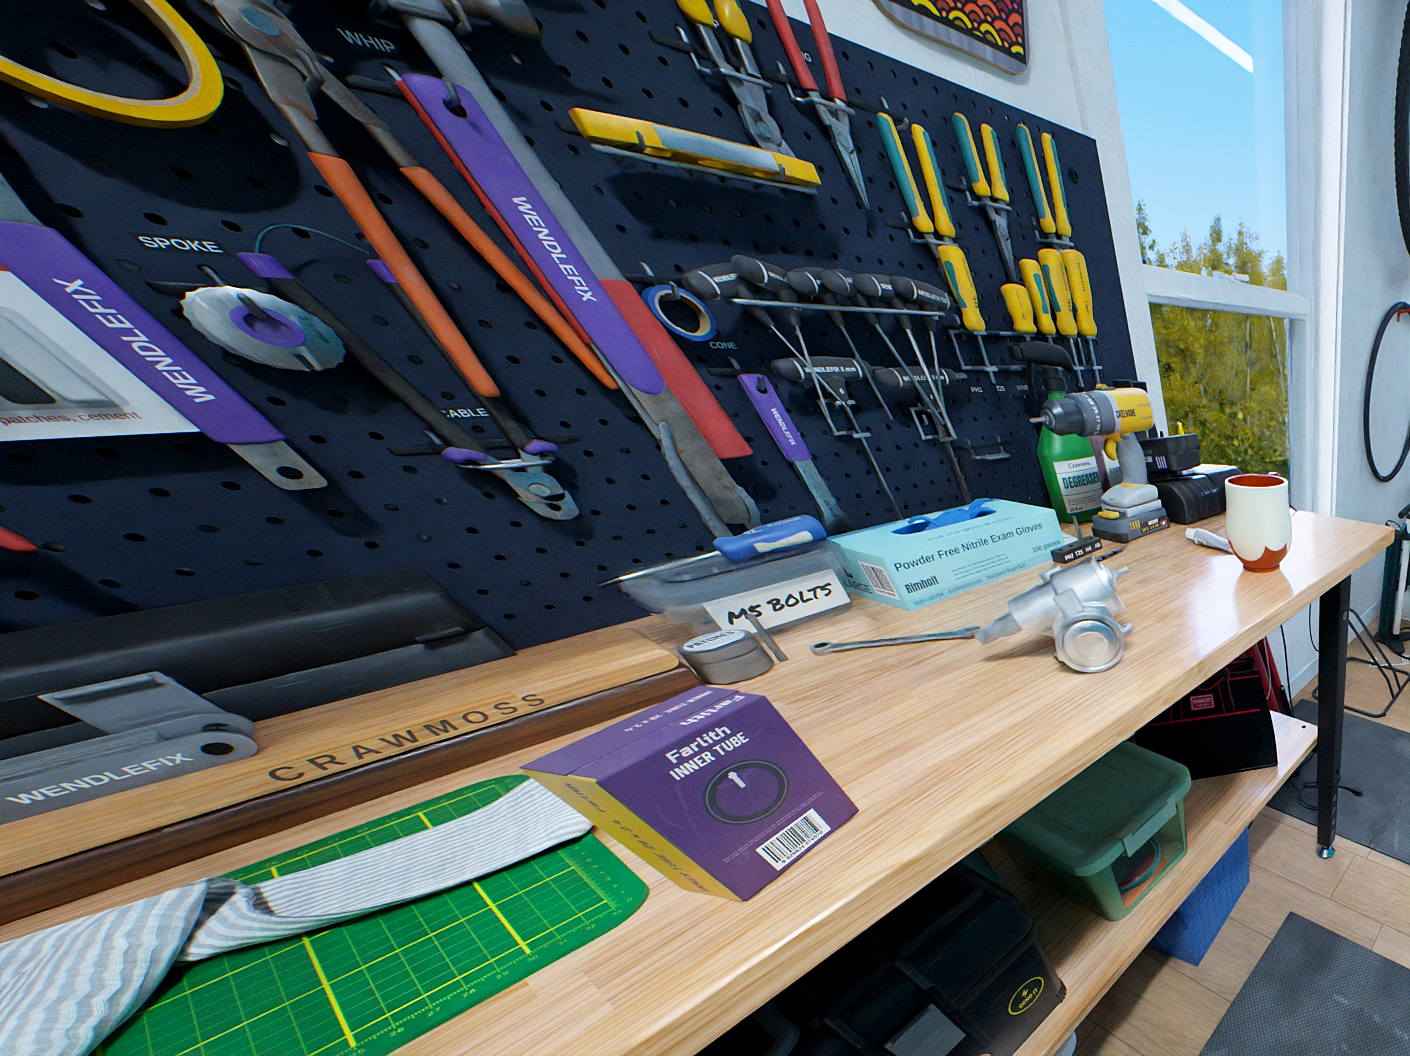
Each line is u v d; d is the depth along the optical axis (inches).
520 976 9.94
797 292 21.77
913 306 26.90
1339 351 66.72
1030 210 30.34
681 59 18.92
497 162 15.17
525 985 9.90
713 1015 10.09
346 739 12.93
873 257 25.01
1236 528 26.93
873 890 12.10
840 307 22.83
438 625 15.76
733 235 21.14
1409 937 52.08
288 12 13.67
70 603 13.50
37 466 12.82
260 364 14.57
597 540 20.43
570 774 9.14
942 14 24.92
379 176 15.18
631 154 17.49
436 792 13.75
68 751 11.23
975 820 13.95
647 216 19.27
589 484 19.88
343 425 15.75
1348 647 101.76
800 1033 18.03
